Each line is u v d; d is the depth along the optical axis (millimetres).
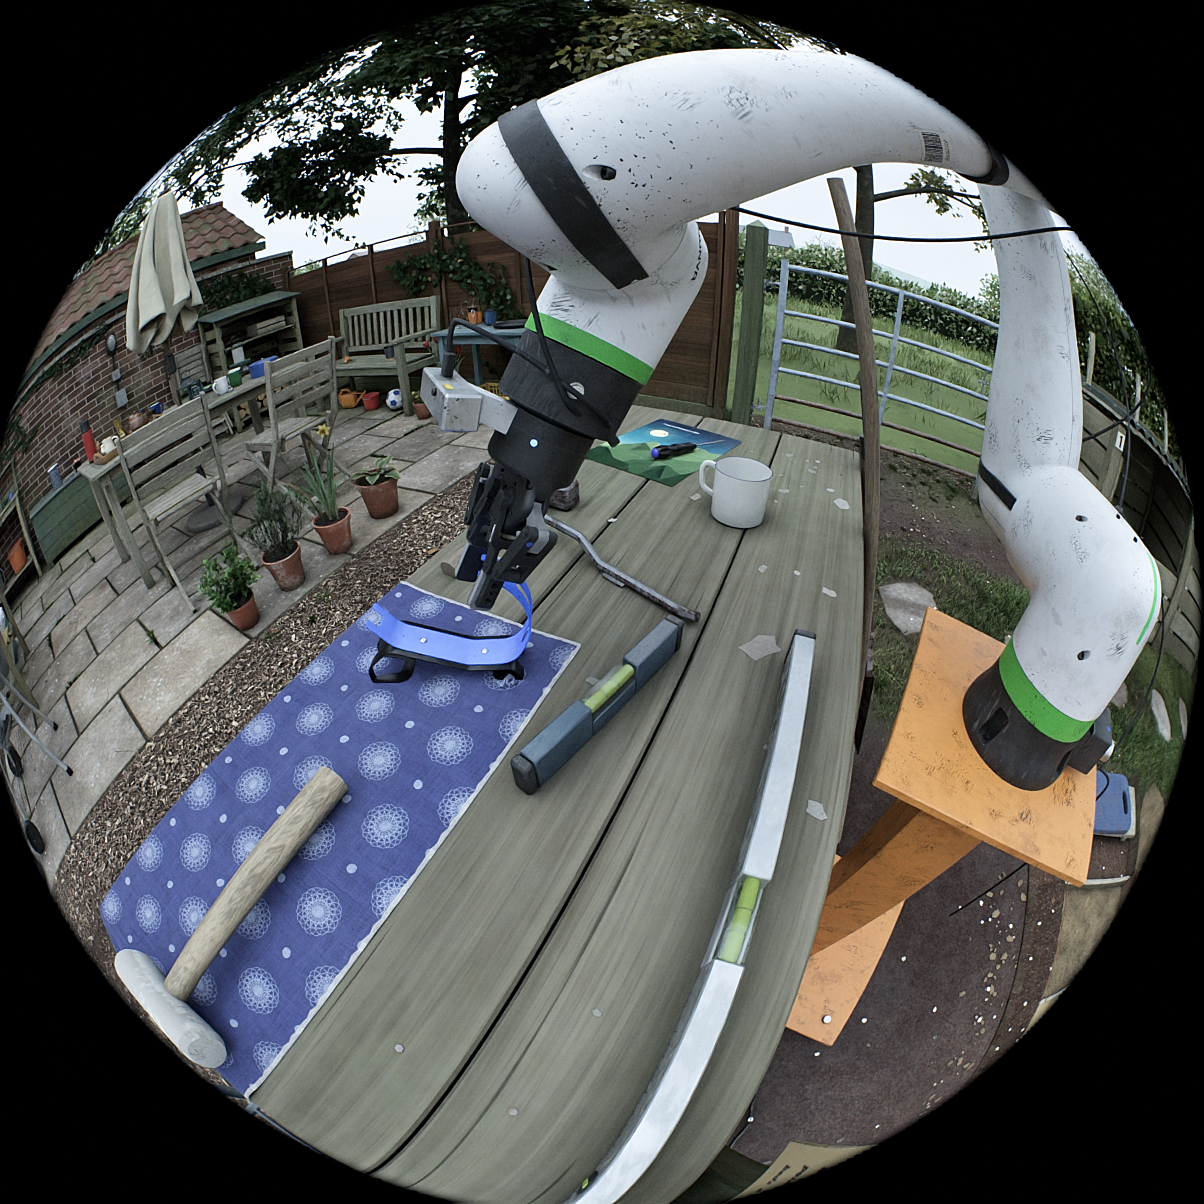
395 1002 254
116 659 1535
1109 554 221
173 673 1502
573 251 208
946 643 483
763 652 521
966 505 2531
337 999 247
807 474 880
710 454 934
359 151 4290
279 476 2884
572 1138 178
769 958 281
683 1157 157
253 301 3574
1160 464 1282
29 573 2175
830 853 341
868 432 612
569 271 237
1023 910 775
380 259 3442
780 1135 491
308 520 2369
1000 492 374
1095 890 666
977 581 1884
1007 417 339
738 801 387
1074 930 600
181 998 177
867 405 590
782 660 512
